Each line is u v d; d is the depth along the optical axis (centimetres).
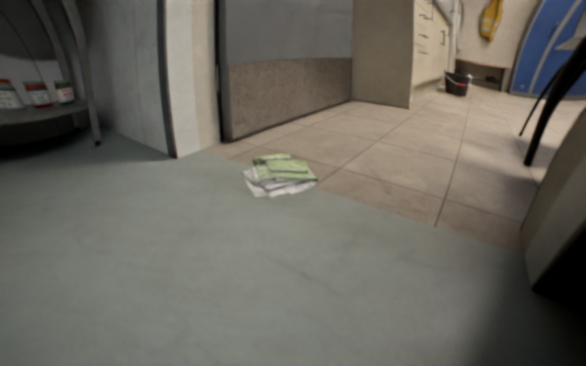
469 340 31.4
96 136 108.9
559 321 33.5
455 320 35.0
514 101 285.2
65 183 77.1
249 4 92.6
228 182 78.6
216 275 46.6
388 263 48.9
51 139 129.7
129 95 106.6
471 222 58.6
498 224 56.7
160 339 33.0
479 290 39.6
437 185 76.2
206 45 90.3
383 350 32.3
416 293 41.5
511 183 76.4
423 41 173.3
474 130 134.3
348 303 41.0
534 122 171.2
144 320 35.7
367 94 183.1
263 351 33.2
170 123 88.6
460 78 246.7
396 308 39.2
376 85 176.8
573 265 33.5
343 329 36.5
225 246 53.9
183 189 74.8
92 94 101.3
